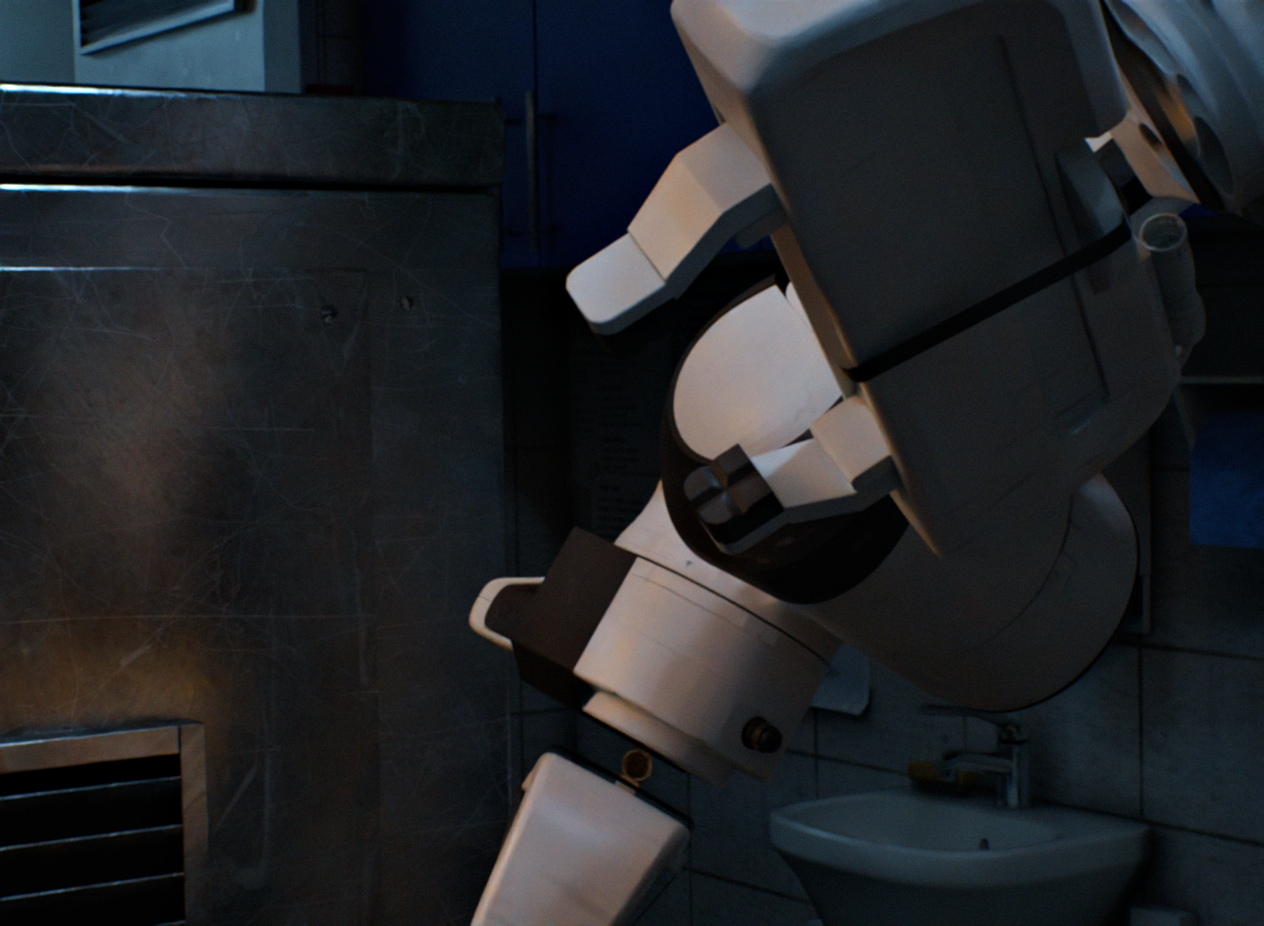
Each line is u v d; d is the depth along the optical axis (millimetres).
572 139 3144
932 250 546
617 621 857
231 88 3811
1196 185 582
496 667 1141
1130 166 727
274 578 1075
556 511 3826
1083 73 514
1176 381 652
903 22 488
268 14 3639
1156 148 603
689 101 2930
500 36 3277
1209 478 2538
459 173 1119
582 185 3130
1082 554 797
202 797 1040
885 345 561
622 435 3694
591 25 3096
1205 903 2773
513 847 784
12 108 1004
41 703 1019
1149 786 2836
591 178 3112
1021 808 2931
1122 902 2846
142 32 4035
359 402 1095
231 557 1064
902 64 502
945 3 488
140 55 4093
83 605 1028
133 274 1035
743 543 604
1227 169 573
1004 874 2688
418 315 1113
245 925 1073
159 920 1048
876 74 500
